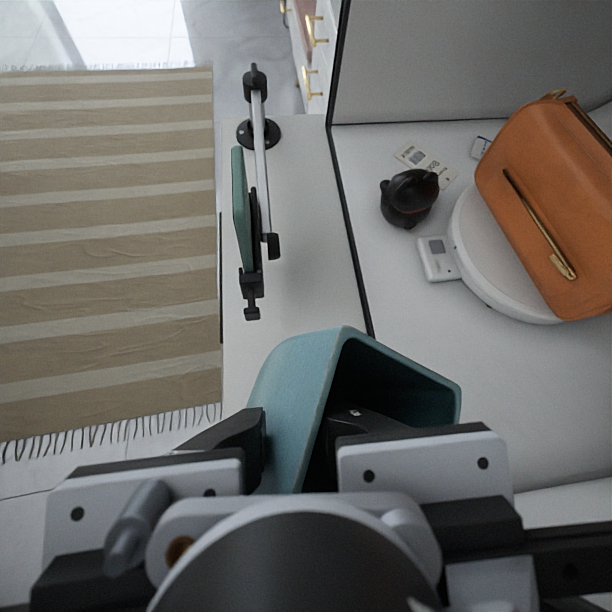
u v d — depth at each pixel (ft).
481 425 0.345
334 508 0.228
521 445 1.262
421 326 1.448
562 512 0.911
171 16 6.637
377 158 1.882
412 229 1.679
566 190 1.211
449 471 0.314
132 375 3.551
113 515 0.290
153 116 5.319
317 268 1.571
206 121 5.357
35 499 3.047
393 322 1.447
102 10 6.546
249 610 0.165
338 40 1.576
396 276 1.551
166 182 4.744
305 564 0.184
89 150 4.905
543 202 1.316
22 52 5.794
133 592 0.263
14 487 3.075
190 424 3.398
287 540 0.199
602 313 1.244
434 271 1.516
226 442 0.431
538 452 1.256
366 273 1.546
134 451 3.258
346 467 0.308
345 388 0.781
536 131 1.295
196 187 4.746
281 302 1.480
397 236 1.653
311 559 0.187
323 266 1.578
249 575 0.182
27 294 3.859
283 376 0.582
